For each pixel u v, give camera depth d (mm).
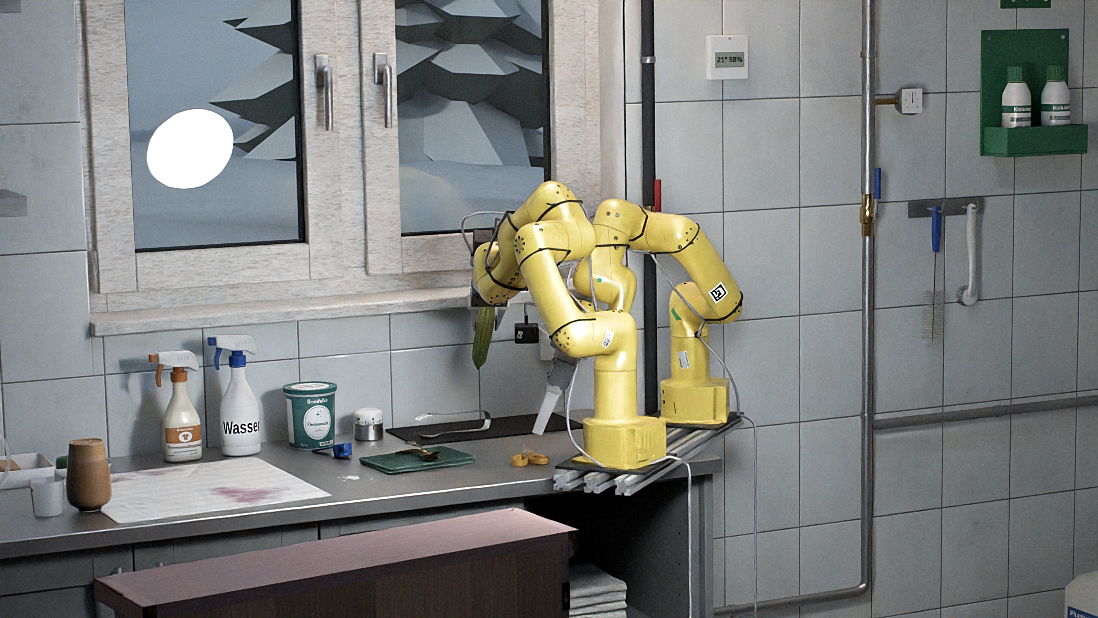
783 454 4726
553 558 2824
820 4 4622
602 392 3735
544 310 3685
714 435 4106
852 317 4760
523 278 3897
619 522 4314
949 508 4944
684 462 3734
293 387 4106
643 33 4384
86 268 3998
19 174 3923
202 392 4127
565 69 4497
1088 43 4950
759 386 4676
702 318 4073
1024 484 5030
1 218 3918
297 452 4076
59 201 3961
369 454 4044
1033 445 5027
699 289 4000
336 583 2639
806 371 4725
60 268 3977
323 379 4232
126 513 3574
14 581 3448
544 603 2824
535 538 2804
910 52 4739
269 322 4137
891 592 4901
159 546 3547
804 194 4665
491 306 4090
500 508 3814
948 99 4799
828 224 4702
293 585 2604
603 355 3748
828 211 4697
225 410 4031
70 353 4005
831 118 4671
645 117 4407
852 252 4738
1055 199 4965
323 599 2630
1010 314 4950
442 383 4345
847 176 4708
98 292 4135
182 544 3564
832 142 4680
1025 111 4795
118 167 4111
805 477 4759
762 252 4637
